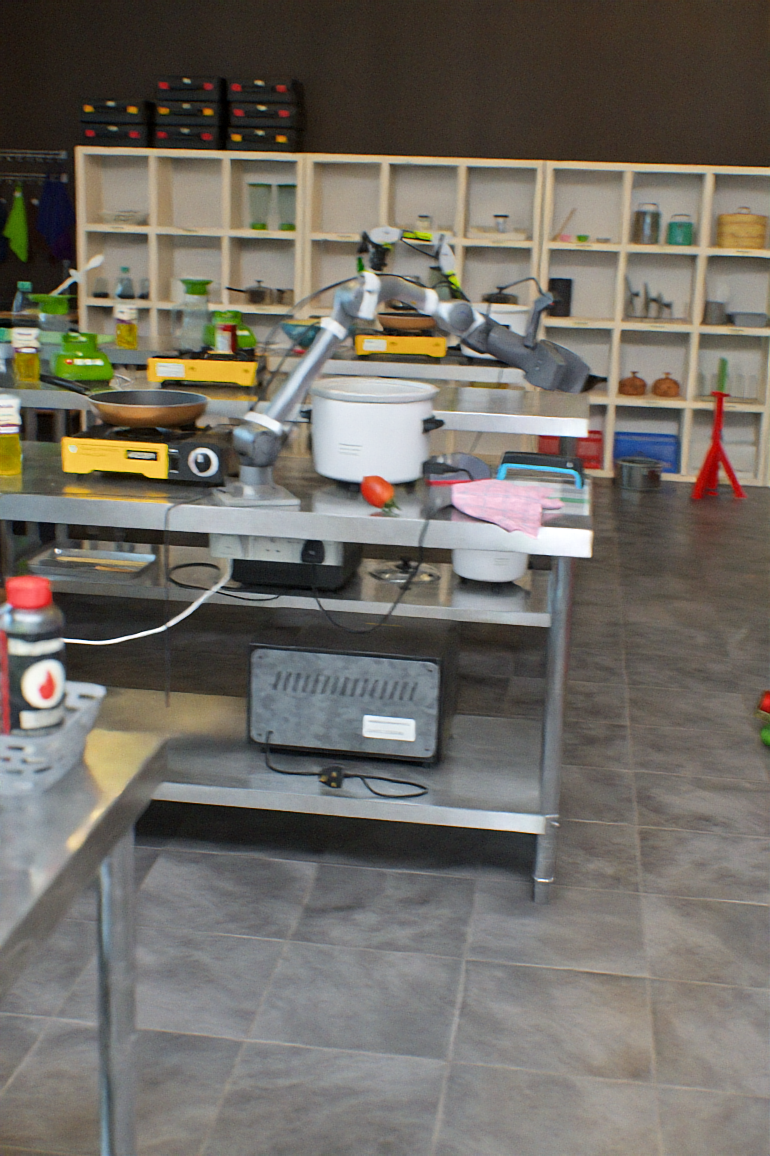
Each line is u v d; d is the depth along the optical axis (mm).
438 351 5527
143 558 4760
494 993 2618
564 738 3888
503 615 4357
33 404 4371
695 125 7506
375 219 7839
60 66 7881
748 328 7403
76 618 4823
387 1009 2554
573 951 2776
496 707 4109
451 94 7635
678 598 5334
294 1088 2318
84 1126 2206
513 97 7596
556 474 3275
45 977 2619
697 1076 2388
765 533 6471
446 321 2942
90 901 2905
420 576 4667
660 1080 2374
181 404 3204
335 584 4442
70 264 8145
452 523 2752
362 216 7845
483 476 3157
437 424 2981
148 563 4649
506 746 3266
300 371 2850
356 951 2748
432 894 2985
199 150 7565
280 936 2794
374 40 7622
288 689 3105
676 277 7696
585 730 3953
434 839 3243
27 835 1353
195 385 4585
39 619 1439
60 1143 2165
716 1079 2382
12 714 1460
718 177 7543
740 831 3341
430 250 7839
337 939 2790
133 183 7973
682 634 4882
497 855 3174
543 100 7579
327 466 2991
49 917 1271
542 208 7532
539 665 4499
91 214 7847
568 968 2713
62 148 7990
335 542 2968
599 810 3430
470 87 7613
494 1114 2270
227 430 3106
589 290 7775
